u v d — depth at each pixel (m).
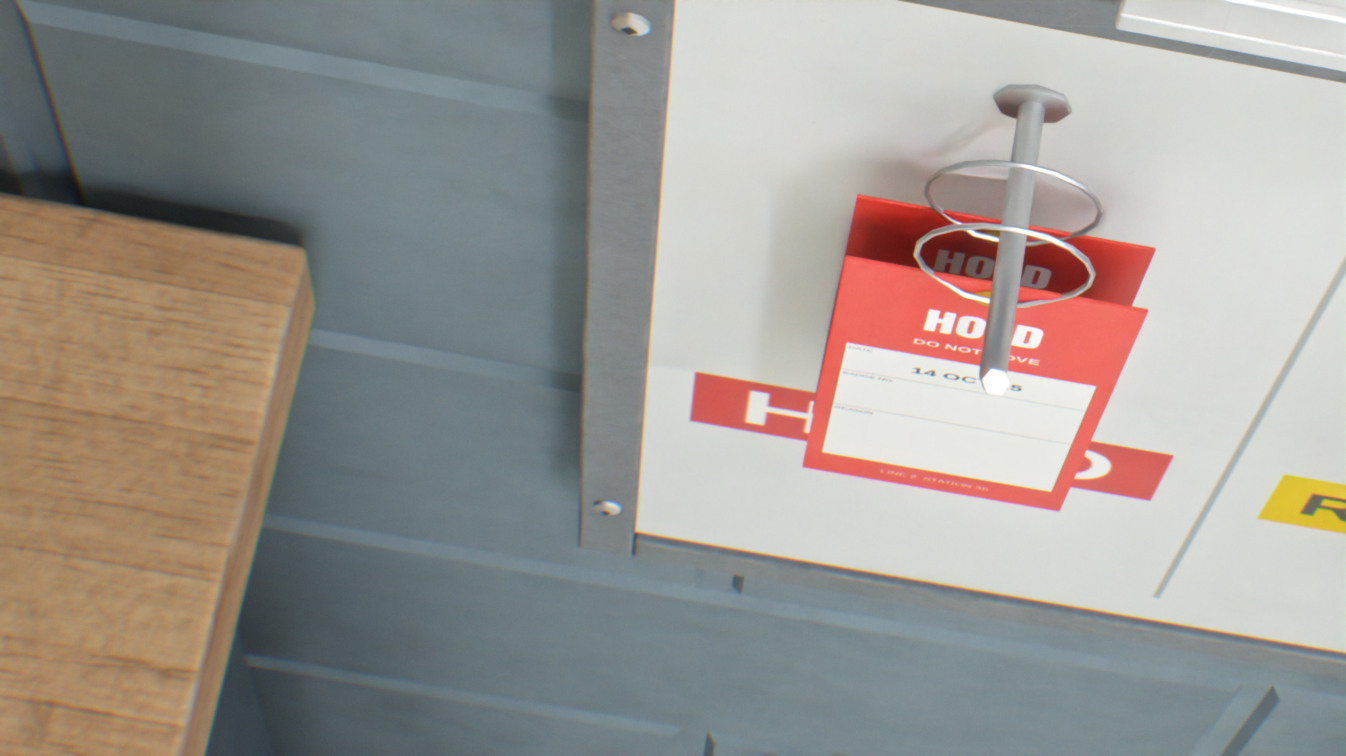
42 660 0.855
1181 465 0.943
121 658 0.859
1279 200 0.775
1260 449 0.924
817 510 1.020
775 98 0.760
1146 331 0.857
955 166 0.735
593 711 1.364
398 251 0.938
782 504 1.019
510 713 1.384
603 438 0.975
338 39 0.818
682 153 0.794
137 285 0.902
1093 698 1.253
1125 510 0.984
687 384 0.935
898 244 0.778
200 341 0.898
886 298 0.767
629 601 1.217
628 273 0.857
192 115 0.871
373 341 1.016
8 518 0.870
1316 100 0.726
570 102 0.842
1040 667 1.226
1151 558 1.020
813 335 0.889
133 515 0.875
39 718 0.849
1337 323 0.836
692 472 1.002
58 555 0.868
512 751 1.443
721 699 1.322
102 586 0.866
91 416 0.885
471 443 1.080
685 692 1.319
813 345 0.896
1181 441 0.926
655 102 0.762
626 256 0.847
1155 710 1.257
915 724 1.318
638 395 0.938
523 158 0.869
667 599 1.208
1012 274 0.720
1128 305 0.793
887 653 1.234
